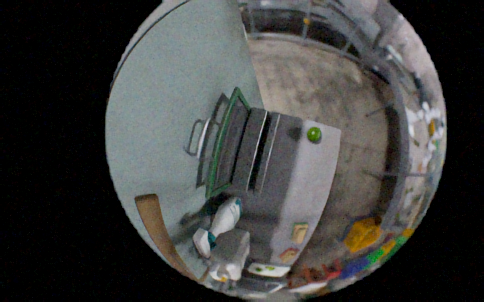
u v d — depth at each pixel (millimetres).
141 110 57
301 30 1810
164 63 73
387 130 1235
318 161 376
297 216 328
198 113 201
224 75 255
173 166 138
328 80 1426
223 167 261
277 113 361
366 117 1290
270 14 1807
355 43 1087
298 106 1328
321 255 774
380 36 604
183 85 134
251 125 353
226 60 235
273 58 1532
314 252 817
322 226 963
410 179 383
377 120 1278
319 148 387
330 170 367
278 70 1465
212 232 143
